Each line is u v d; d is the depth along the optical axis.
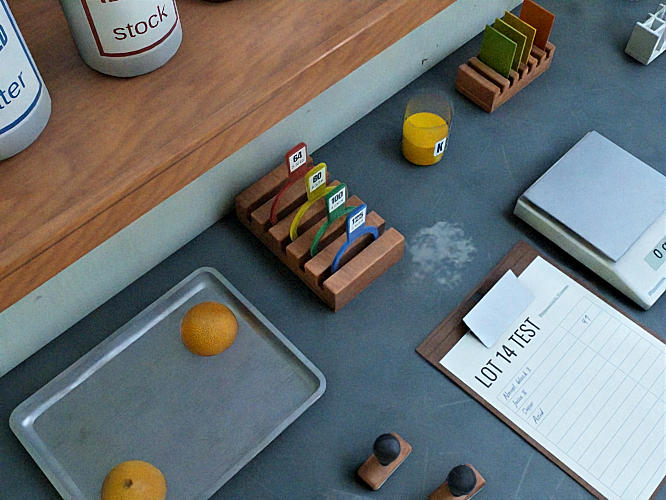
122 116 0.545
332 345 0.962
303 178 1.038
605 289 1.002
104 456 0.886
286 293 1.003
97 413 0.913
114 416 0.911
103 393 0.927
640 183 1.032
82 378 0.936
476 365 0.942
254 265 1.026
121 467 0.849
